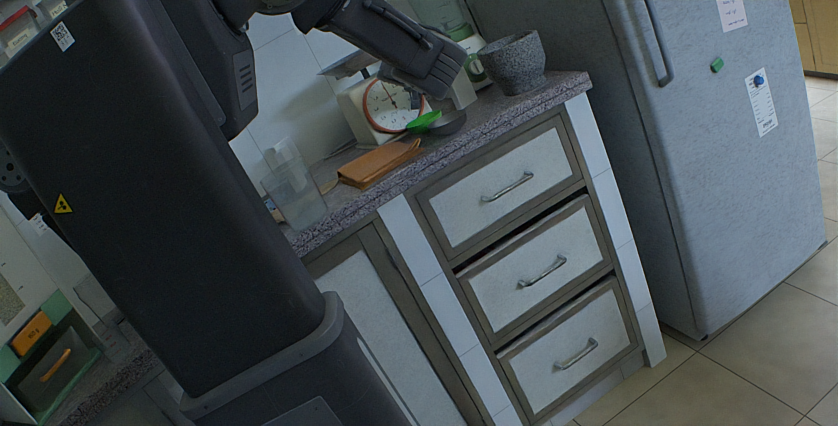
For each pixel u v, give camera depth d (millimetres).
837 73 2641
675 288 1574
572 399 1599
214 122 520
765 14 1177
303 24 615
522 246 1323
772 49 1234
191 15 489
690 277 1474
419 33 726
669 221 1402
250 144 1409
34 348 1023
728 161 1323
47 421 1005
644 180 1377
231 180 522
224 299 577
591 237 1399
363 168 1165
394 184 1100
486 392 1451
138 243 517
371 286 1206
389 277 1207
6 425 1172
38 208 621
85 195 473
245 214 540
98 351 1119
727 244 1444
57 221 481
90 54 398
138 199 492
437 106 1423
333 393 656
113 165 465
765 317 1656
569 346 1515
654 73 1133
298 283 605
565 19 1195
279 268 581
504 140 1186
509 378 1467
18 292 941
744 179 1374
